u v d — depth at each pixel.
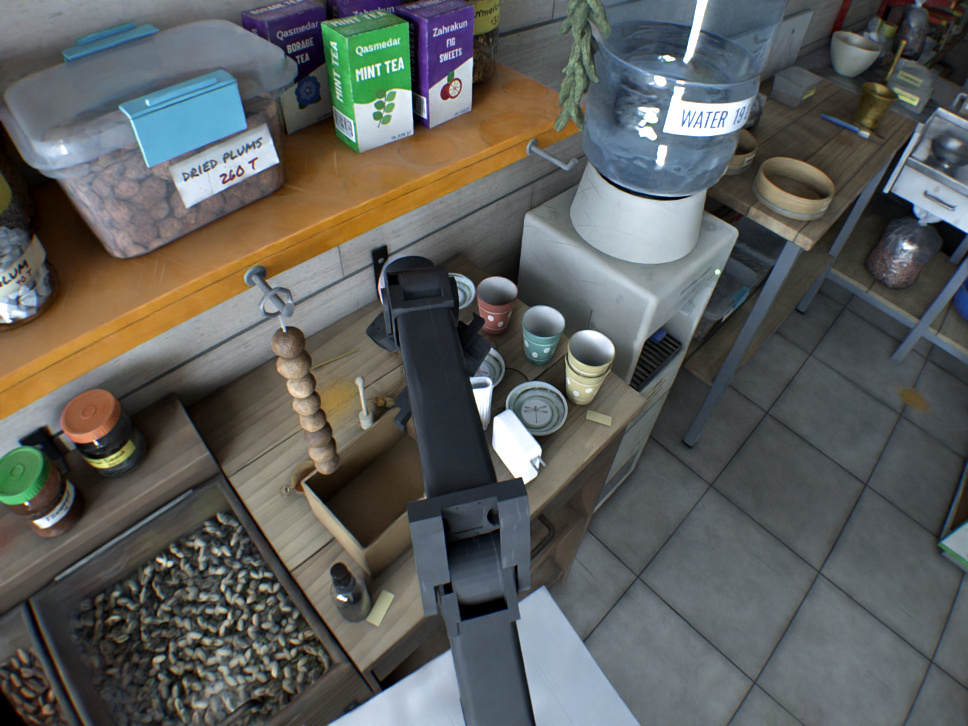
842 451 1.880
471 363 0.740
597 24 0.565
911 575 1.572
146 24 0.484
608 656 1.381
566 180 1.280
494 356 0.918
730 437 1.888
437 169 0.588
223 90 0.410
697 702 1.312
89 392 0.648
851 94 1.834
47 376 0.385
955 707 1.291
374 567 0.659
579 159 1.273
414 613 0.652
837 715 1.294
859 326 2.335
